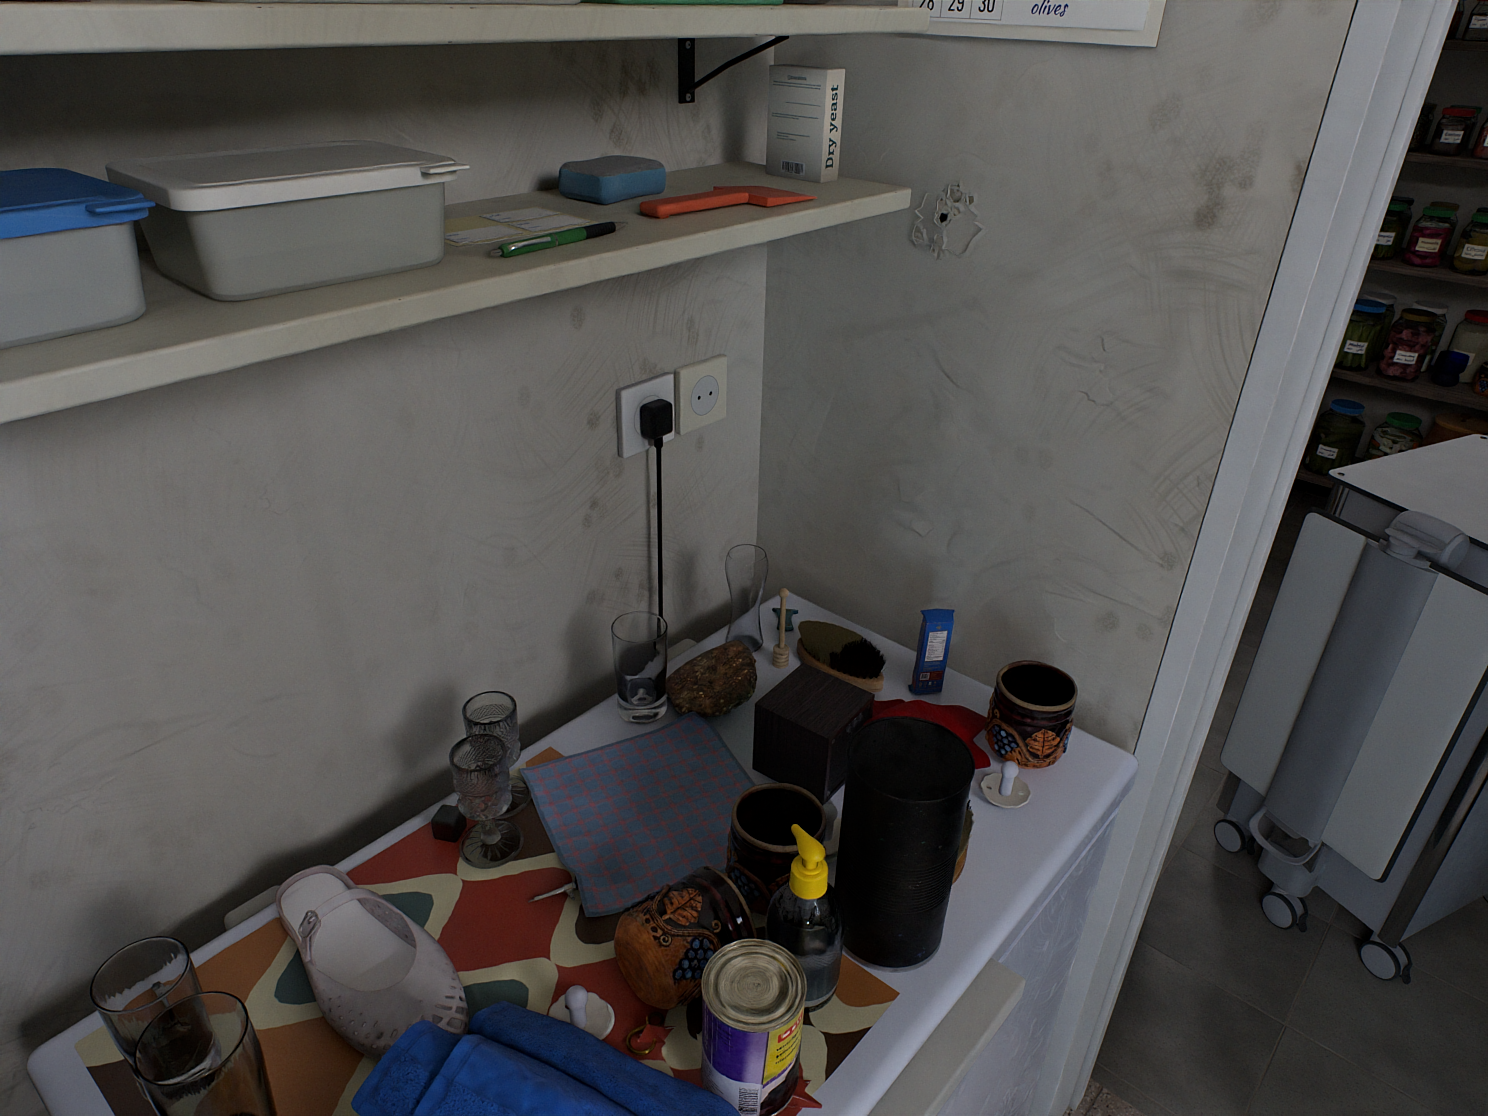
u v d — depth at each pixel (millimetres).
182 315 574
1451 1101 1649
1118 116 899
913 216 1075
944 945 870
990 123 980
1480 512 1603
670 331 1147
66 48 448
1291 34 791
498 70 868
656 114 1018
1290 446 1025
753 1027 679
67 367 495
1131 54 873
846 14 835
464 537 1024
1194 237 894
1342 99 785
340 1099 736
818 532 1347
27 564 723
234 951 845
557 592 1158
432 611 1026
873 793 756
